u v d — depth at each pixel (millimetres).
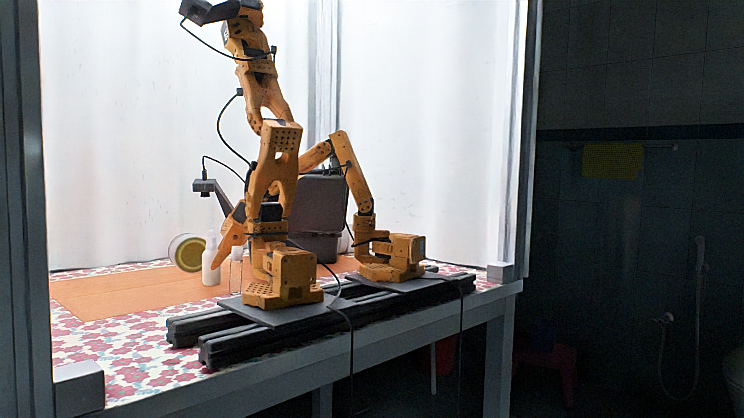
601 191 2409
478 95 1078
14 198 389
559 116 2550
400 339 748
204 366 539
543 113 2614
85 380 431
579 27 2453
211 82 1154
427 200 1189
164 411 482
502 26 1026
